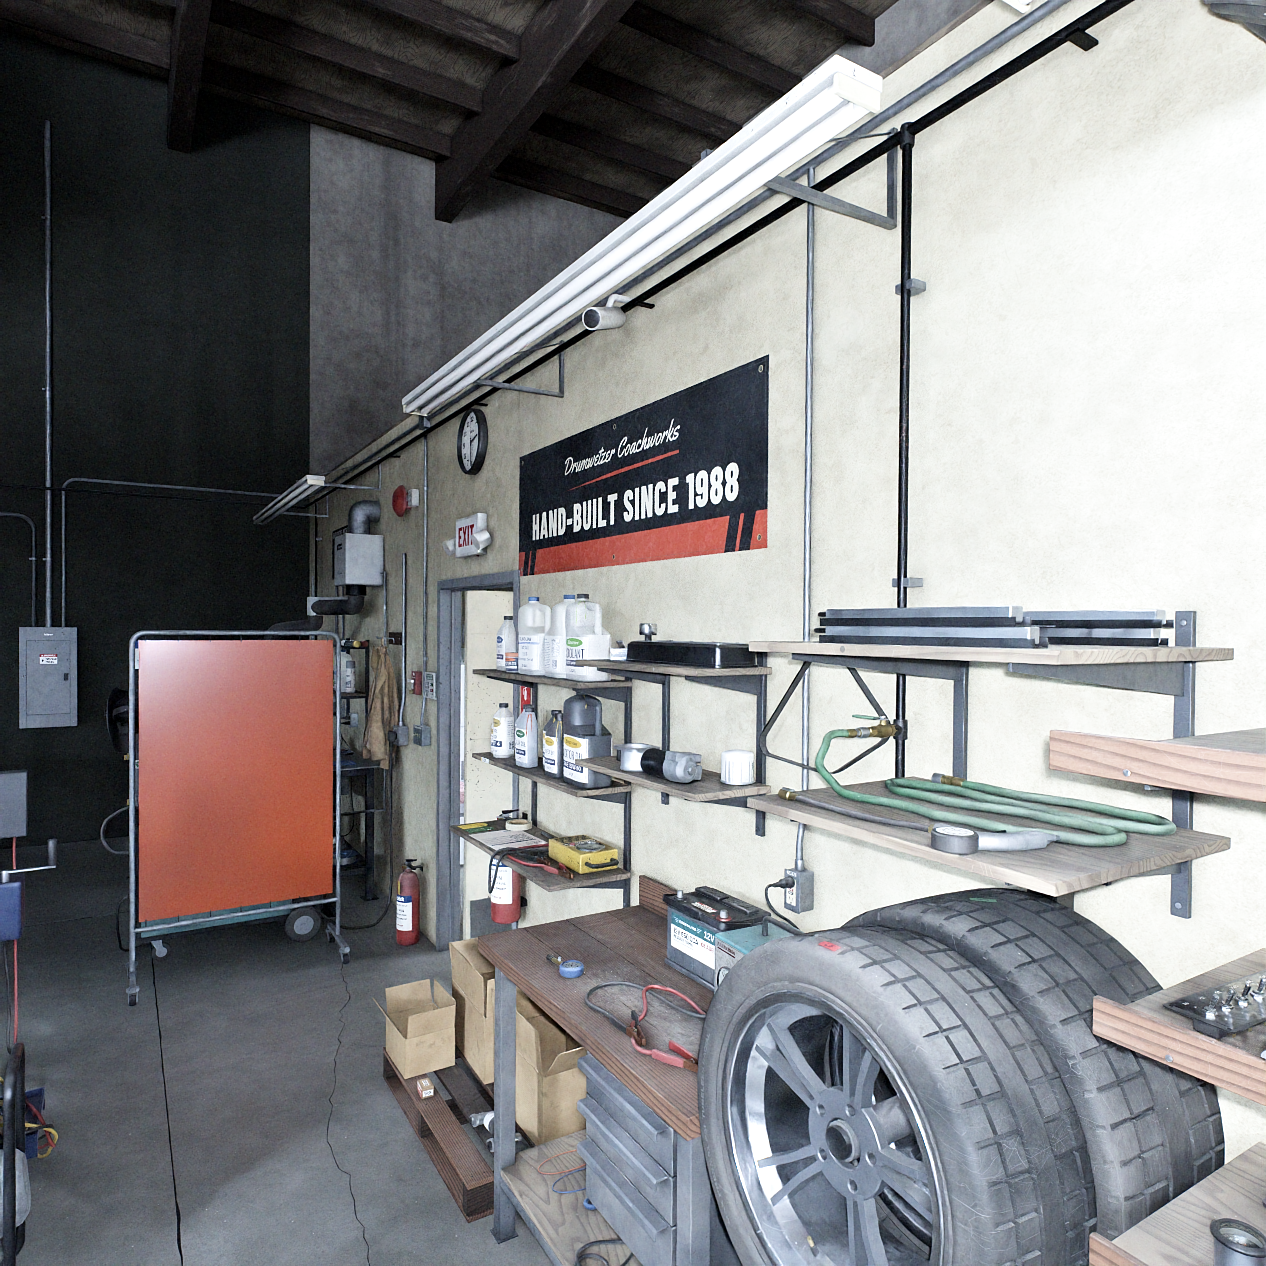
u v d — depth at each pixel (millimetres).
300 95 7404
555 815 3482
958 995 1221
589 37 5895
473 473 4231
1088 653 1108
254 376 7704
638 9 6356
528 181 8581
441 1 6369
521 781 3776
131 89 7167
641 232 1882
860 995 1217
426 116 7809
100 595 7109
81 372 7014
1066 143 1600
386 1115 3148
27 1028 3803
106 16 6551
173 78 6538
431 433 4857
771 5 6386
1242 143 1350
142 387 7244
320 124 7946
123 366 7169
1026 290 1671
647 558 2869
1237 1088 910
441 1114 2948
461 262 8711
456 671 4752
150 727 4224
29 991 4184
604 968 2315
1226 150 1369
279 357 7812
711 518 2559
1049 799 1556
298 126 7866
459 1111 3055
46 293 6845
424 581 4916
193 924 4608
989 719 1744
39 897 5617
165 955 4579
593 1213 2316
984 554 1753
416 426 5031
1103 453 1541
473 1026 3249
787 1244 1354
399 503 5140
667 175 8456
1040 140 1645
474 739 4756
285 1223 2576
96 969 4456
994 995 1252
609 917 2720
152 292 7271
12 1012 3958
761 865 2364
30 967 4476
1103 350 1541
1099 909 1549
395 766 5502
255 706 4476
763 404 2352
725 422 2499
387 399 8337
